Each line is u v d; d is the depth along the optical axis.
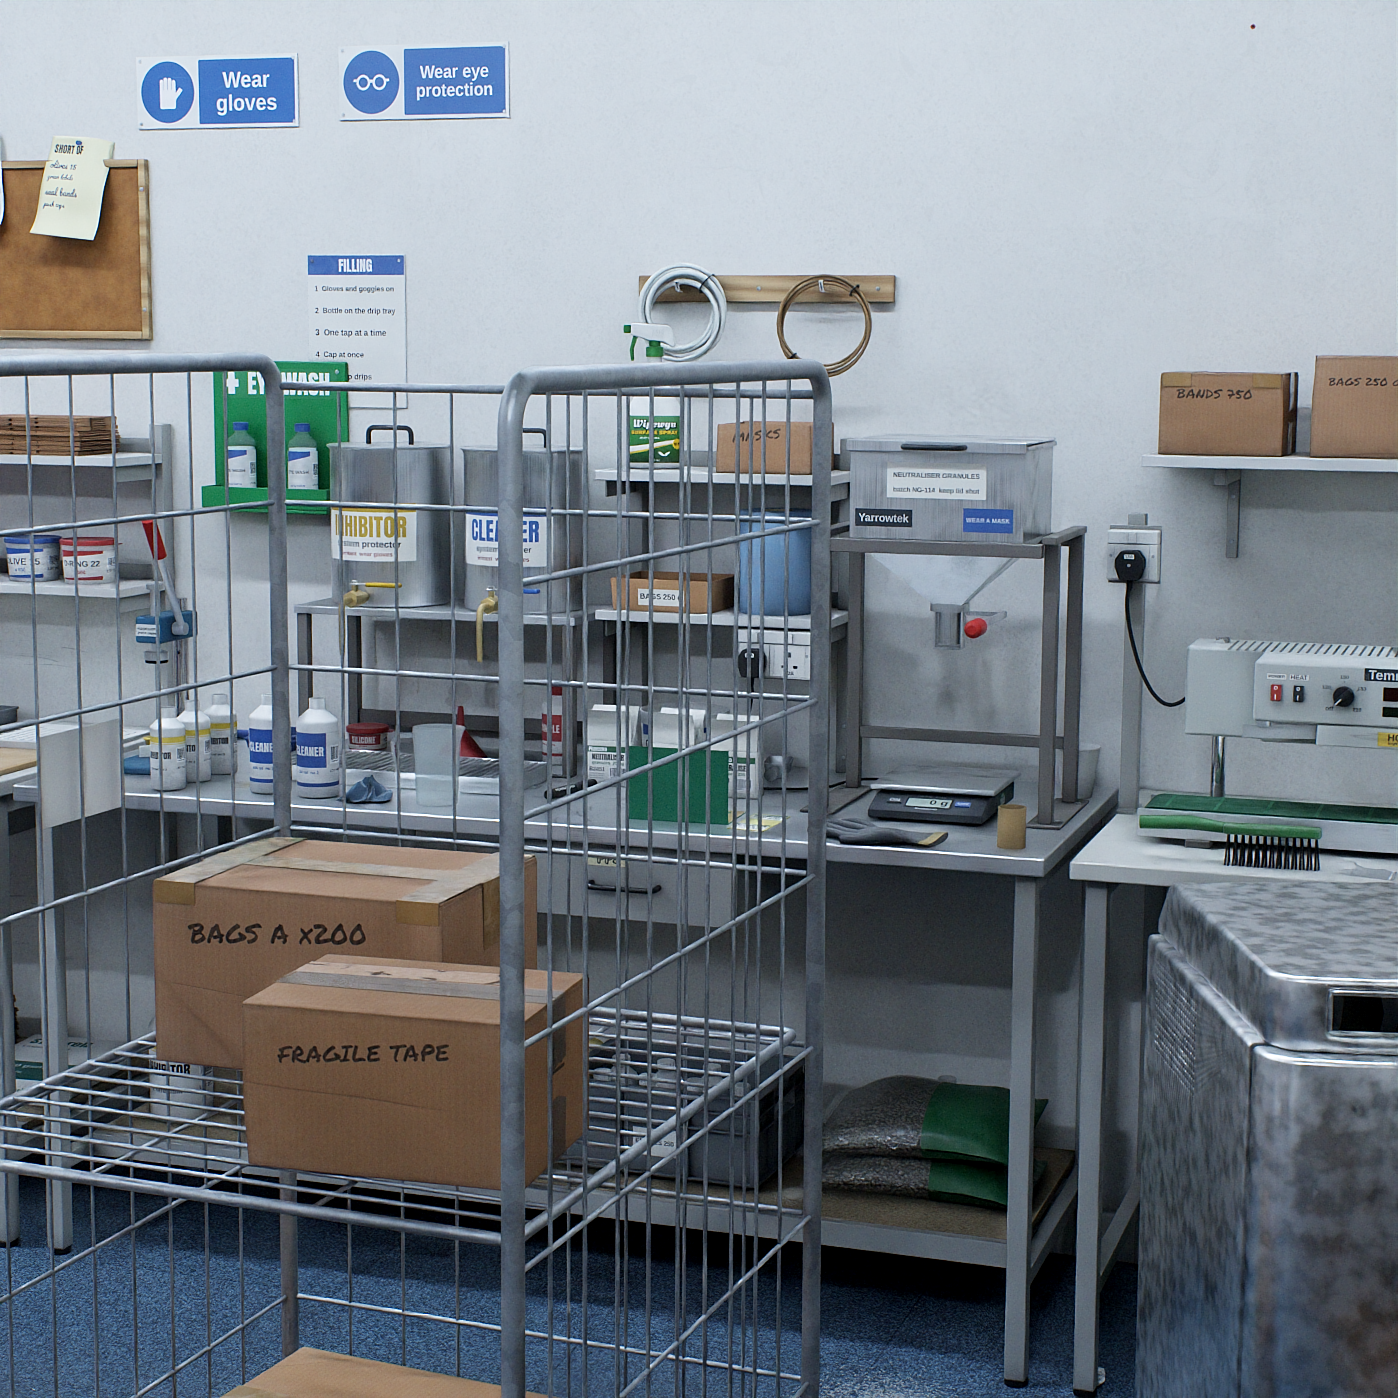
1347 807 4.228
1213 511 4.627
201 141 5.182
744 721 4.573
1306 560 4.586
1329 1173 3.067
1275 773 4.653
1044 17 4.609
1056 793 4.675
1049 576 4.294
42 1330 4.494
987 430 4.741
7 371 2.609
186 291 5.237
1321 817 4.140
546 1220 2.317
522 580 2.138
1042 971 4.843
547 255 4.975
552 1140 2.281
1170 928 3.601
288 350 5.181
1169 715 4.701
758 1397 4.225
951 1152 4.560
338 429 3.074
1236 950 3.242
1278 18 4.481
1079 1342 4.223
